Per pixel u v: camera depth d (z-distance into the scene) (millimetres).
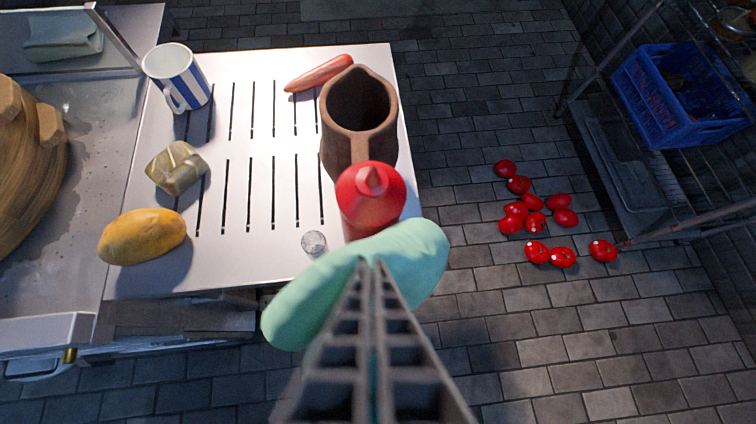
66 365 1054
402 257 188
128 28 675
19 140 464
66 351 504
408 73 1779
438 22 1952
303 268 478
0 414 1105
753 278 1199
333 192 530
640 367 1206
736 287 1255
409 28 1926
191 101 561
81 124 574
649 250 1394
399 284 210
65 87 608
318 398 77
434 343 1224
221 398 1137
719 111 1180
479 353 1215
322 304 193
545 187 1508
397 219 345
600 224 1436
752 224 1185
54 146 524
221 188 529
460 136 1616
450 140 1605
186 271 473
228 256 483
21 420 1099
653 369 1205
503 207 1462
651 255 1384
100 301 454
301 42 1861
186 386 1151
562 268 1356
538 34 1929
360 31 1906
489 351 1218
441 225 1423
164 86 513
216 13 1944
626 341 1242
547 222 1437
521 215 1378
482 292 1305
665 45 1198
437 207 1458
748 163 1179
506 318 1268
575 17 1947
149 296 465
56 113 519
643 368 1205
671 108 1100
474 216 1441
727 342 1250
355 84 424
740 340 1254
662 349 1234
